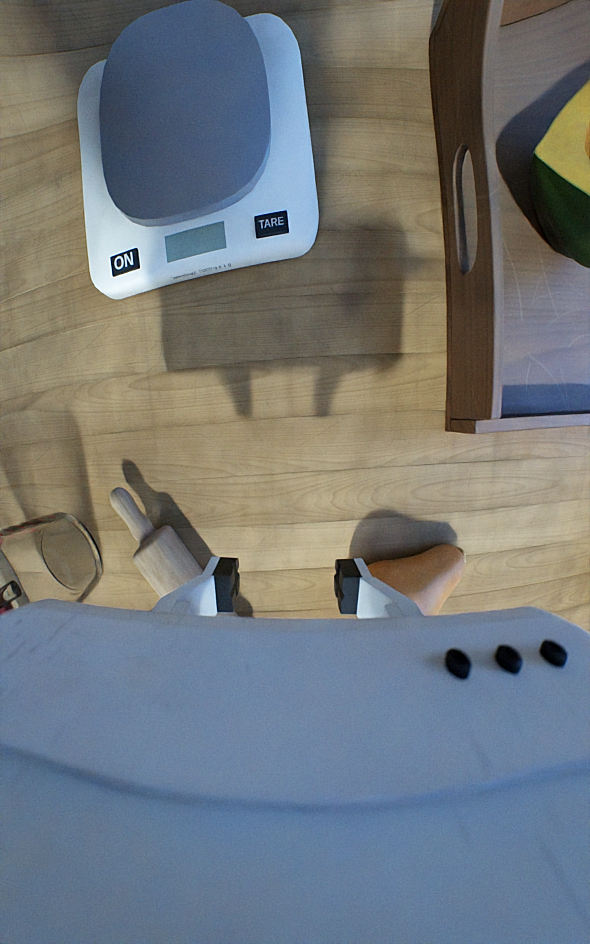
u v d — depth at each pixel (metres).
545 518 0.209
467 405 0.164
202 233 0.151
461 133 0.124
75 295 0.176
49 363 0.187
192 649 0.055
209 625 0.063
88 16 0.132
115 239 0.151
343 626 0.063
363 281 0.173
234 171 0.134
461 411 0.171
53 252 0.168
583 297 0.161
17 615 0.057
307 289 0.175
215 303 0.178
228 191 0.137
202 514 0.213
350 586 0.099
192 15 0.112
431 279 0.171
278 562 0.221
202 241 0.152
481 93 0.105
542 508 0.207
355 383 0.189
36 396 0.193
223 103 0.124
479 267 0.136
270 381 0.189
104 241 0.151
